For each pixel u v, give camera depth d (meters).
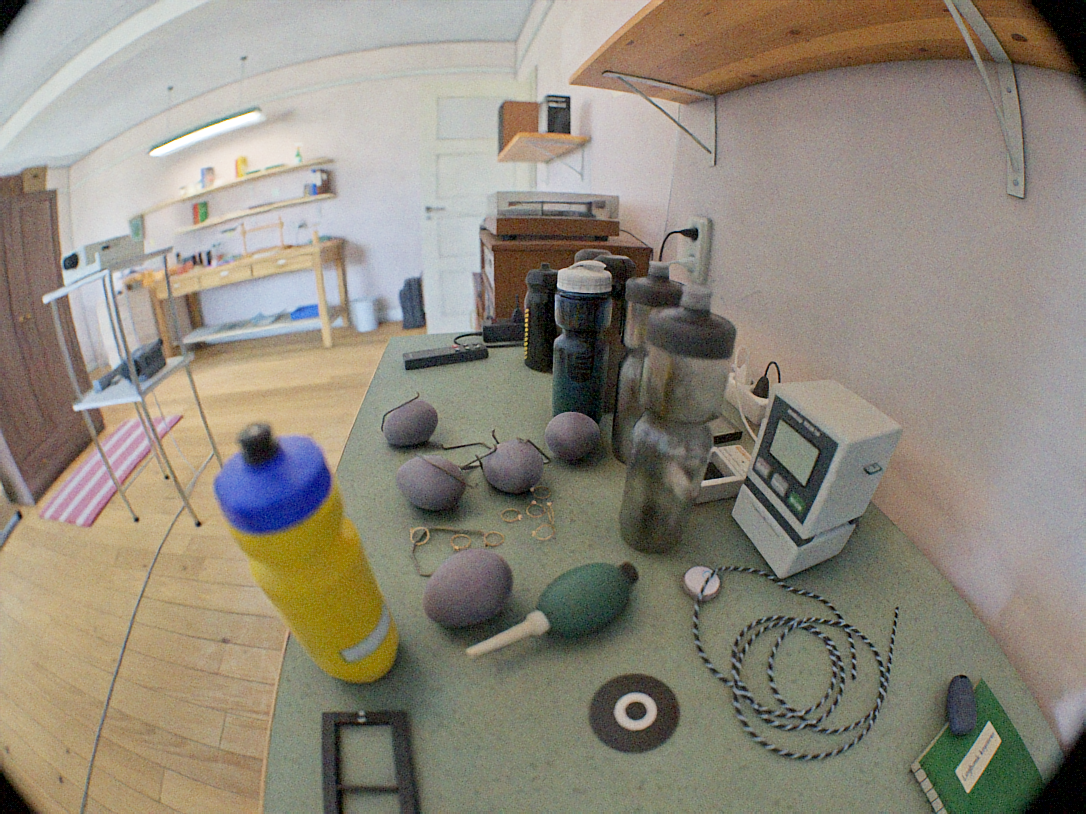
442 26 2.257
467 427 0.578
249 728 0.616
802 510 0.286
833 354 0.498
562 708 0.231
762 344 0.672
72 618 0.625
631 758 0.191
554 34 1.619
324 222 3.206
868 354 0.427
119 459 1.537
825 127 0.397
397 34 2.286
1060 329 0.123
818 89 0.375
